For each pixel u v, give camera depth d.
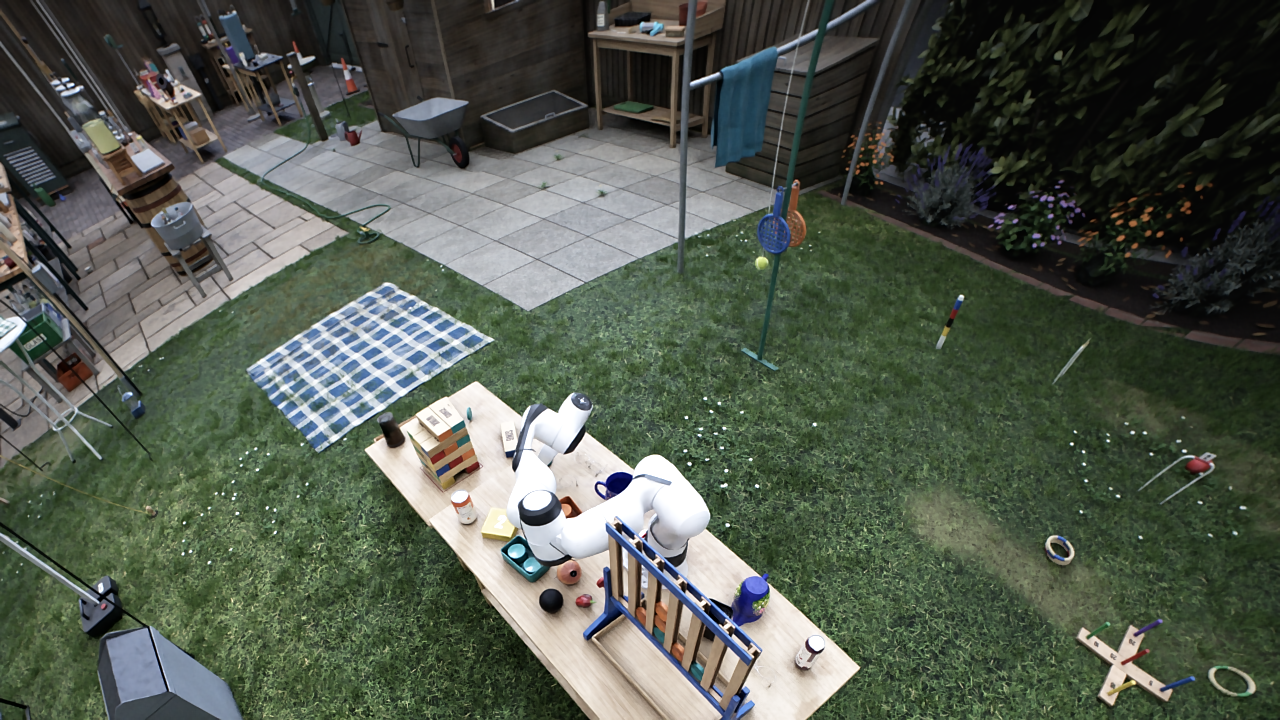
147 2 7.608
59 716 2.516
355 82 7.896
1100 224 2.999
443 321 3.379
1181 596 1.910
